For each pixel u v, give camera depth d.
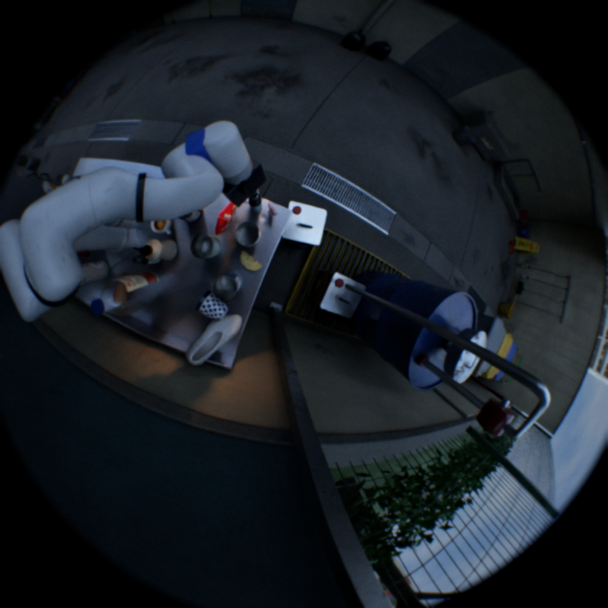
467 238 1.865
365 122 1.226
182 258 0.550
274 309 1.446
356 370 1.174
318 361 1.088
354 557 0.100
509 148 1.123
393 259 1.684
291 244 1.447
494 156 1.340
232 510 0.195
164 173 0.207
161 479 0.182
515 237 2.226
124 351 0.424
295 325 1.577
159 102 0.680
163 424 0.310
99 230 0.308
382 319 0.993
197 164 0.201
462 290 2.067
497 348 1.192
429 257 1.783
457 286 2.018
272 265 1.460
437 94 1.139
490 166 1.669
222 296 0.546
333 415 0.651
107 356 0.354
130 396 0.304
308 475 0.302
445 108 1.240
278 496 0.269
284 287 1.531
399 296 0.953
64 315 0.300
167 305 0.577
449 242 1.802
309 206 1.071
